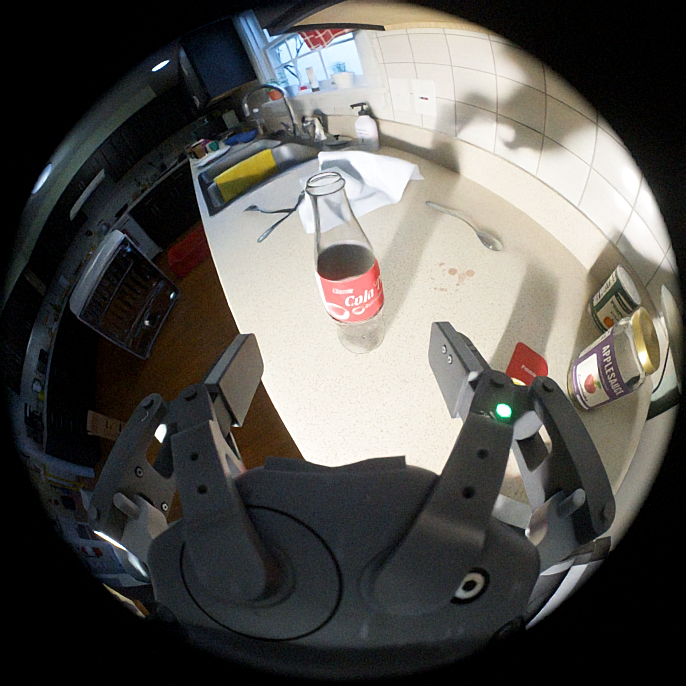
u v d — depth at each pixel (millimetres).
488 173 363
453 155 406
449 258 331
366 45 212
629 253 132
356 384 280
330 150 608
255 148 979
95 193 1270
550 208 277
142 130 1052
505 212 358
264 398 1279
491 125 256
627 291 125
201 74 408
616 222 133
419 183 435
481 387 57
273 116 950
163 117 1116
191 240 2067
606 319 191
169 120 1217
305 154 733
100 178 1036
